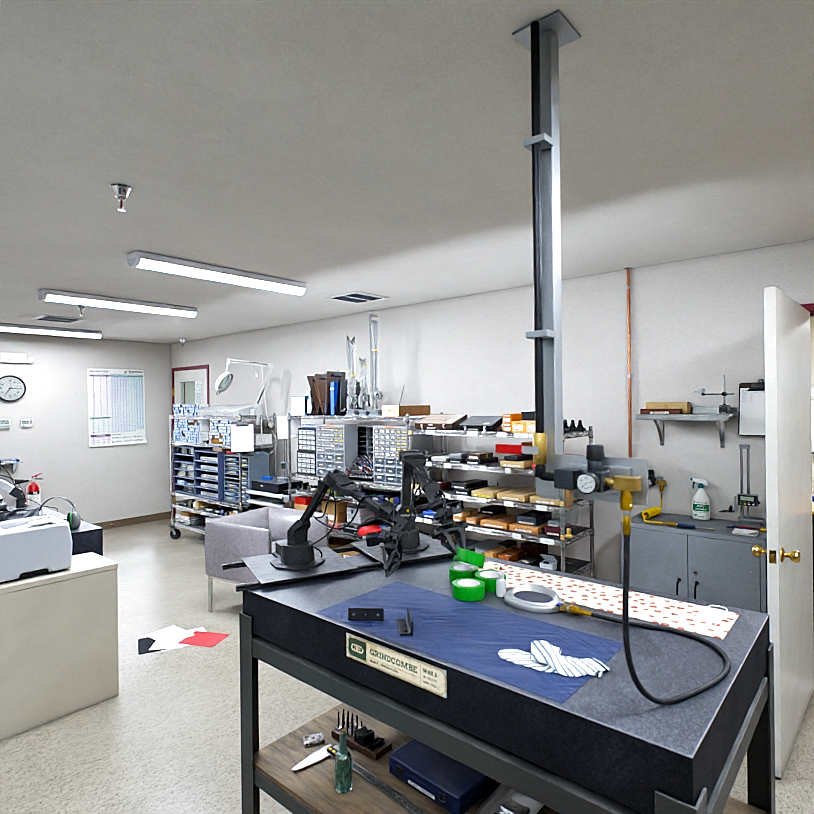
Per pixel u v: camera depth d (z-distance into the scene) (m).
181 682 3.278
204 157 1.983
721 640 1.557
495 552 3.720
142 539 6.770
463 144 1.906
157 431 7.882
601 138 1.874
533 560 3.588
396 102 1.634
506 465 3.593
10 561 2.805
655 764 1.095
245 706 2.022
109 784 2.404
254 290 4.328
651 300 3.677
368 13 1.258
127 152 1.937
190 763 2.538
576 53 1.413
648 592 1.949
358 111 1.682
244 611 2.037
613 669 1.397
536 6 1.242
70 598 2.960
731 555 2.987
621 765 1.139
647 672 1.380
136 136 1.822
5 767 2.525
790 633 2.561
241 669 2.037
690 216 2.689
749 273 3.310
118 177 2.149
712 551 3.047
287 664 1.866
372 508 2.068
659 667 1.404
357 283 4.117
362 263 3.525
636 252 3.338
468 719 1.387
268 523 4.770
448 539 2.038
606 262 3.573
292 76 1.498
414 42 1.362
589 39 1.358
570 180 2.230
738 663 1.421
